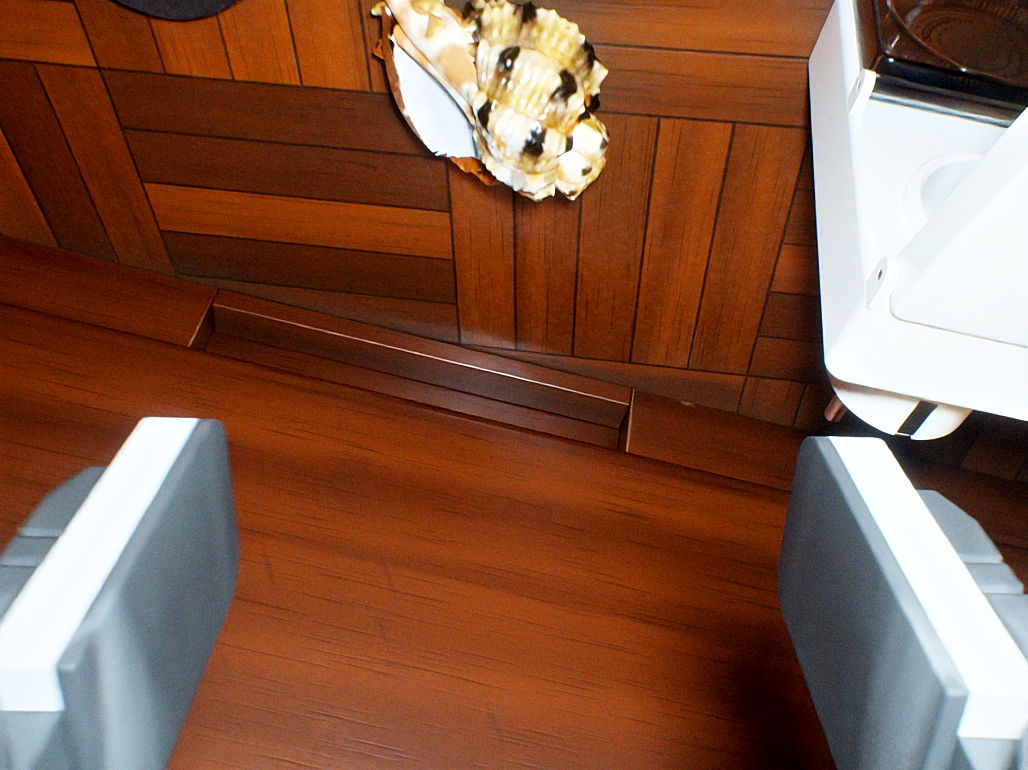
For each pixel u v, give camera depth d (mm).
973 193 170
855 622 86
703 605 343
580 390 419
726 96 314
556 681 316
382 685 305
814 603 97
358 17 313
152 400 354
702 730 315
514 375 418
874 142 234
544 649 322
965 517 94
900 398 240
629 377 421
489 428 373
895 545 83
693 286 376
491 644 320
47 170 385
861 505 88
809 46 297
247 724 291
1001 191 160
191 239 400
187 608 92
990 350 204
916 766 73
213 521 100
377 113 340
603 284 383
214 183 376
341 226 382
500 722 305
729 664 331
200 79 341
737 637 337
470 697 308
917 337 204
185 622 92
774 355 397
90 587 75
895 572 80
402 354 418
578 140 282
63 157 378
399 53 297
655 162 337
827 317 224
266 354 424
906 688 75
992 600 83
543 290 390
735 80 309
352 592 323
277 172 367
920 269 185
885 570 80
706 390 420
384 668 309
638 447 406
